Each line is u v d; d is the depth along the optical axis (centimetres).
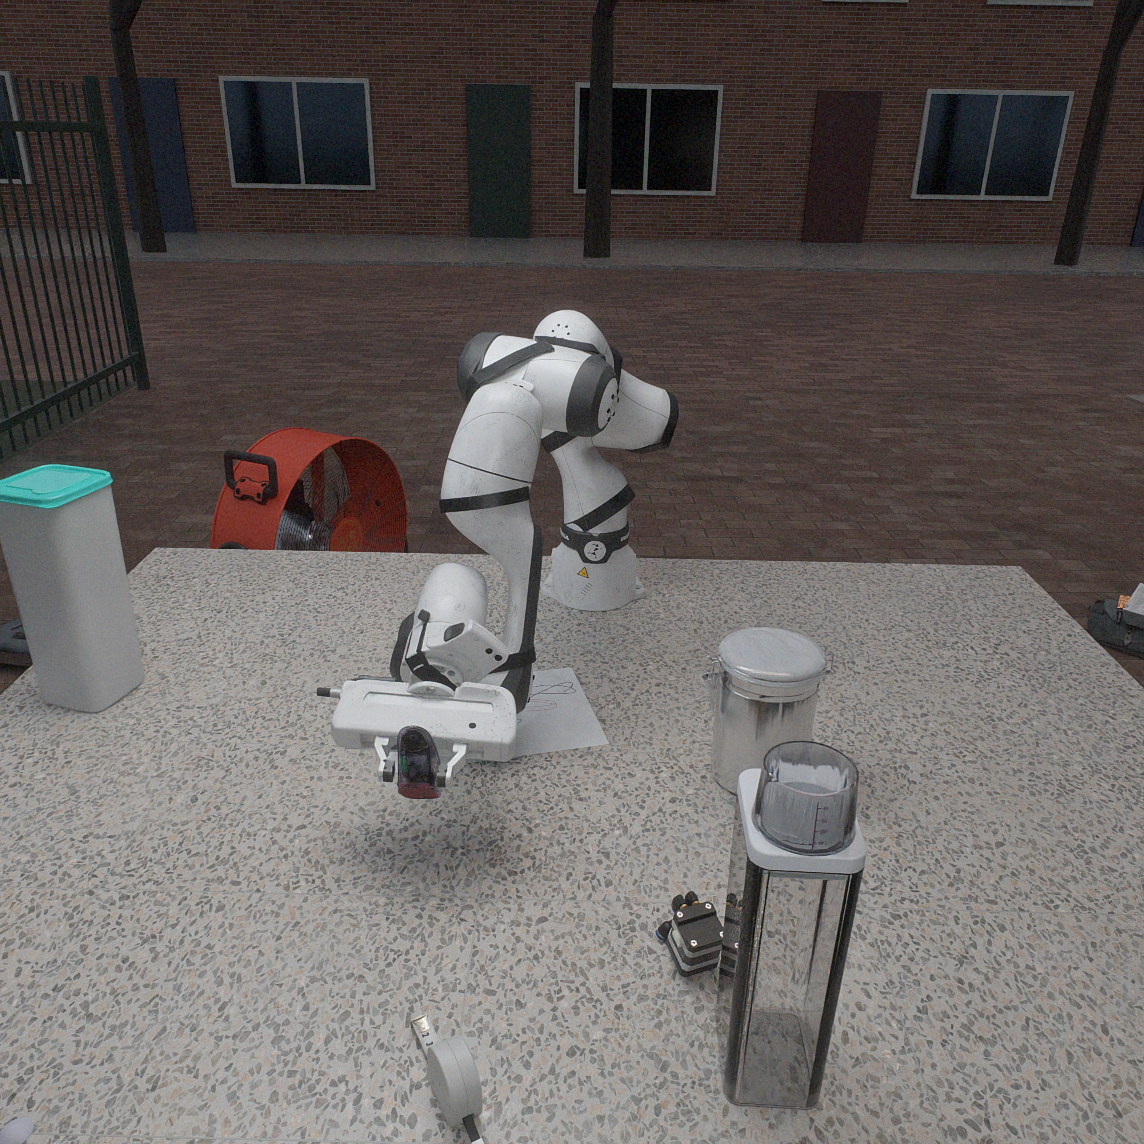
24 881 103.9
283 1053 85.0
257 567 179.7
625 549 165.6
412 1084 82.4
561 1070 83.9
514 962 94.7
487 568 181.0
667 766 124.7
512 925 99.2
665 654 151.8
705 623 161.8
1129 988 93.1
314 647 152.1
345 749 127.0
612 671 146.7
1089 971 94.9
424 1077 83.0
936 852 110.4
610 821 114.5
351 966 94.0
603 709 136.9
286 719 133.3
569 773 123.0
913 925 100.1
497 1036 86.9
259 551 186.6
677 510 442.1
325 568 179.8
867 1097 82.0
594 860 108.3
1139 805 118.9
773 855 69.5
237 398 615.1
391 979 92.6
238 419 570.1
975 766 125.8
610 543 161.7
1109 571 385.9
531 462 117.6
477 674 109.8
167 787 119.1
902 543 410.0
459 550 395.2
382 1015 88.8
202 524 416.7
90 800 116.6
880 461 515.0
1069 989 92.8
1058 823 115.5
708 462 508.7
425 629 110.2
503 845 110.3
